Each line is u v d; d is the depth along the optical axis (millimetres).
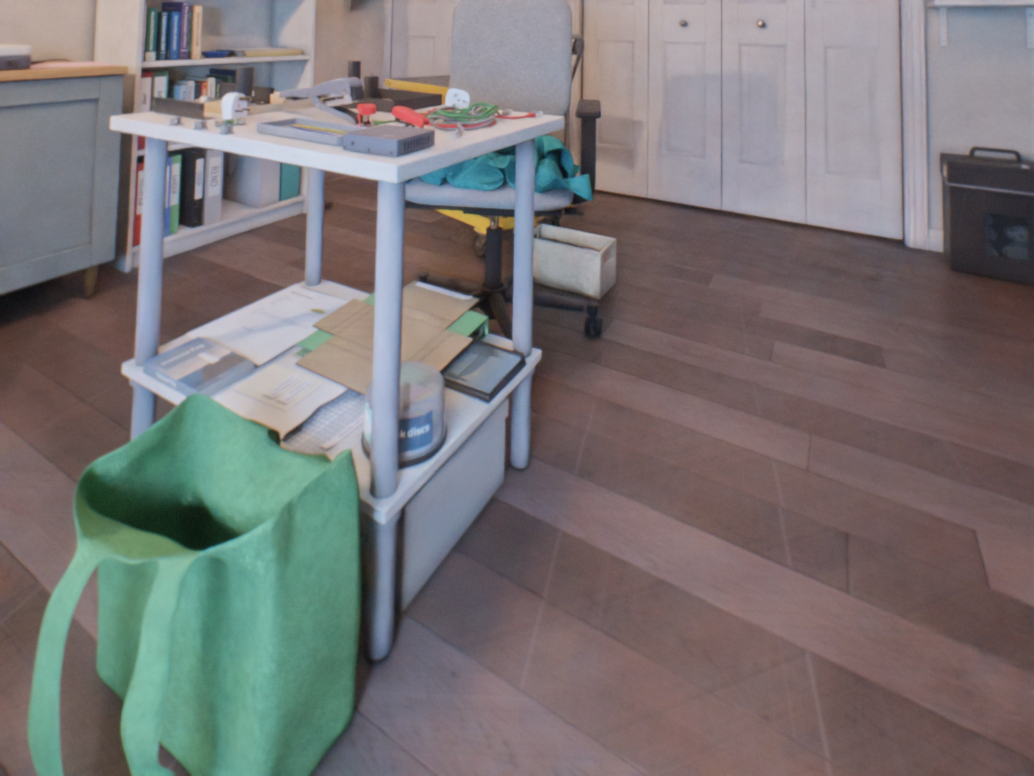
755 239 2488
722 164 2856
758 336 1697
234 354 1146
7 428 1274
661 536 1023
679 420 1327
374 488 827
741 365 1549
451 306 1305
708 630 864
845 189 2590
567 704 768
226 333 1245
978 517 1072
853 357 1594
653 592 921
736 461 1204
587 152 1695
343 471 763
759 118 2783
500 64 1977
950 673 810
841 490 1132
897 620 882
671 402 1391
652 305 1878
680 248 2372
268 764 639
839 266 2213
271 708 643
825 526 1048
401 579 887
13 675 795
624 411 1356
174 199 2236
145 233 1146
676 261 2239
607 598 911
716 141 2875
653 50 3056
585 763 706
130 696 607
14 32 2054
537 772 697
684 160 2948
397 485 844
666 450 1232
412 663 815
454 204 1507
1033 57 2269
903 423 1328
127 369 1132
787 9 2744
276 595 655
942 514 1077
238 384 1059
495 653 829
